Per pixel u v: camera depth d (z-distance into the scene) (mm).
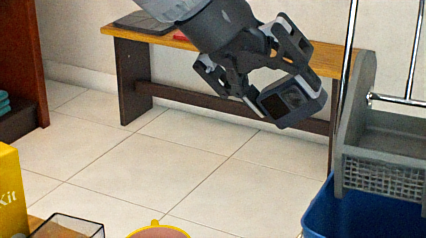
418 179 1771
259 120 2894
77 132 3106
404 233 1997
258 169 2807
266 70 2981
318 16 2774
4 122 2948
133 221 2515
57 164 2870
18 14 2955
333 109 2606
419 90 2689
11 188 984
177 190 2685
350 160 1831
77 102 3369
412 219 1971
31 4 2918
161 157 2903
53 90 3493
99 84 3450
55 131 3118
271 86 883
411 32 2619
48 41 3525
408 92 1912
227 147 2965
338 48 2718
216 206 2587
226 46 839
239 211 2556
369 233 2044
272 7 2856
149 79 3231
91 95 3434
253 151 2931
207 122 3165
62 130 3125
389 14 2634
